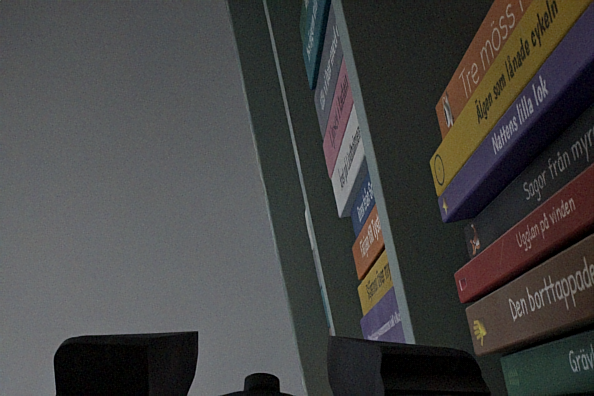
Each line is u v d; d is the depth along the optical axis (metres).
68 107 1.654
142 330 1.602
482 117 0.258
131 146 1.636
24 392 1.612
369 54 0.374
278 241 0.987
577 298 0.214
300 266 0.982
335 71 0.513
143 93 1.643
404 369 0.220
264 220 1.599
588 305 0.209
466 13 0.372
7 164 1.655
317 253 0.664
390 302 0.463
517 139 0.228
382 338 0.512
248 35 1.012
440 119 0.322
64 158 1.646
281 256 0.985
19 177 1.651
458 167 0.293
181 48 1.644
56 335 1.616
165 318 1.600
